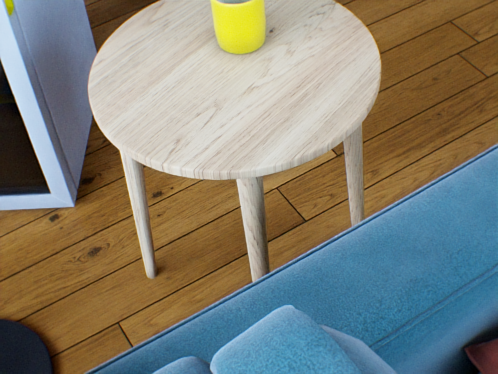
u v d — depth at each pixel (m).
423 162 1.700
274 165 1.045
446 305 0.775
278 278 0.797
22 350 1.440
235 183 1.705
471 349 0.830
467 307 0.787
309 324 0.494
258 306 0.772
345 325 0.749
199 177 1.058
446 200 0.841
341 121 1.088
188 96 1.150
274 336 0.495
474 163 0.884
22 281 1.574
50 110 1.538
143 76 1.191
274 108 1.117
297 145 1.064
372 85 1.133
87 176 1.758
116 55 1.232
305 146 1.062
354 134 1.310
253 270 1.242
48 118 1.522
